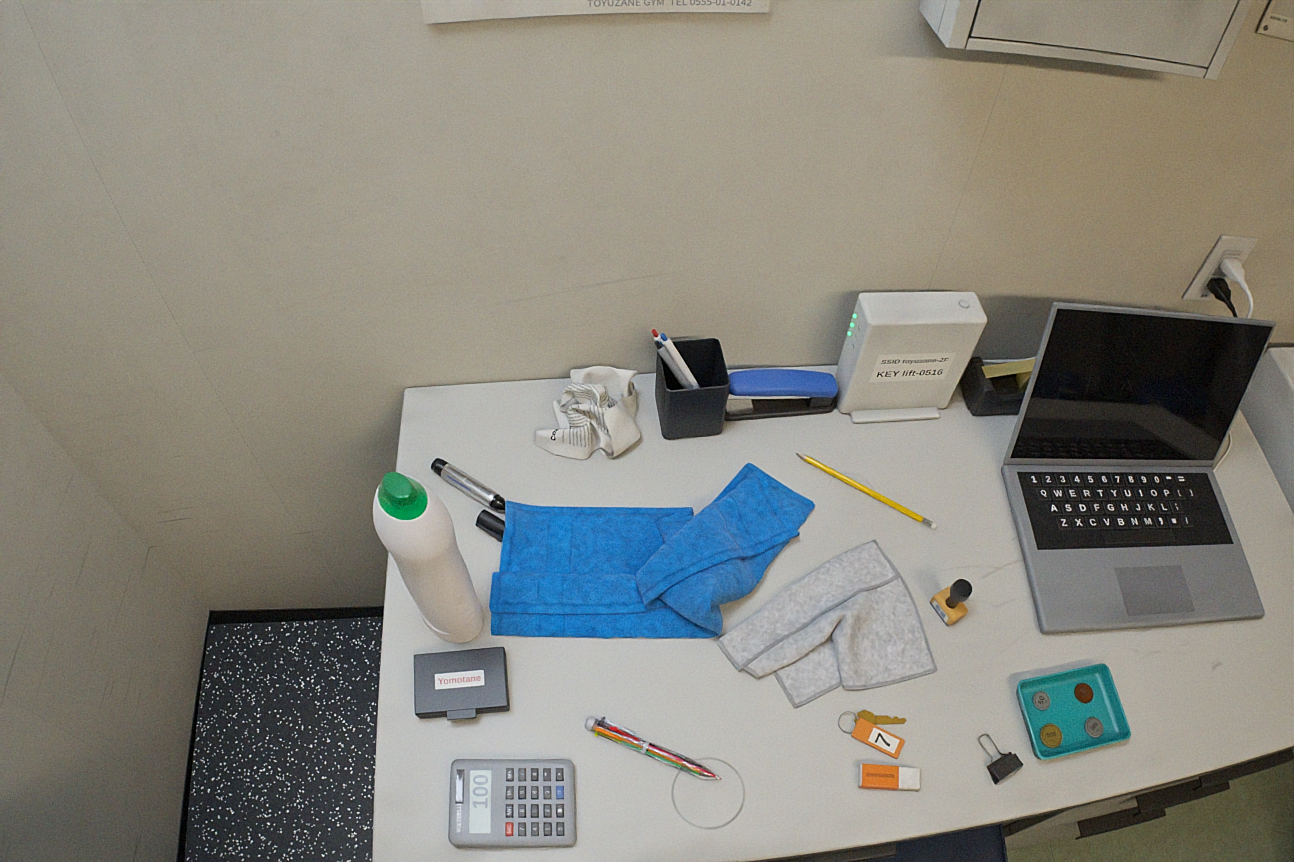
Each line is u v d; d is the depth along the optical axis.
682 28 0.684
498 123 0.748
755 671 0.829
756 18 0.680
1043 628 0.856
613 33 0.683
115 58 0.625
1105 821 1.076
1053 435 0.951
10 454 0.946
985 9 0.600
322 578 1.462
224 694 1.418
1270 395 1.054
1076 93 0.753
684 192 0.838
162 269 0.837
